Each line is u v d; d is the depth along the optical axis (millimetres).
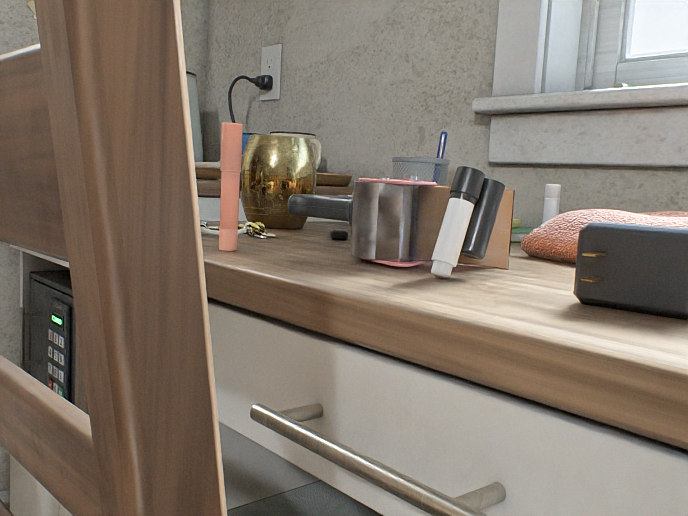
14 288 1476
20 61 240
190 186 207
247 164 803
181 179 203
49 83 197
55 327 1286
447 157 1125
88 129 187
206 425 219
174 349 208
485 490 300
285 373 430
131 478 208
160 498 211
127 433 205
